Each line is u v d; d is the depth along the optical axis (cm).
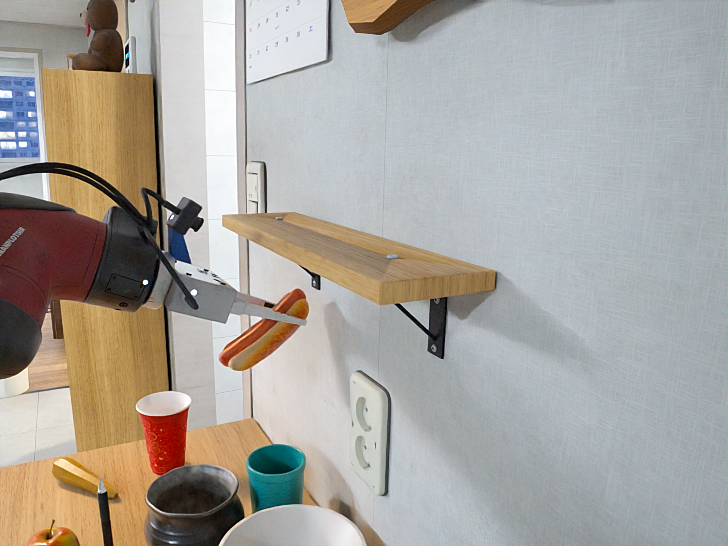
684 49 27.1
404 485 55.5
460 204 44.1
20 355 41.1
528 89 36.7
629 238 31.0
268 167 83.2
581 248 34.0
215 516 61.8
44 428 248.4
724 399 26.8
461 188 43.8
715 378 27.2
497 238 40.6
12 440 236.6
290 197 76.3
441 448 49.2
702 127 26.7
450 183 45.0
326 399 71.1
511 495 41.5
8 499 73.9
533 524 39.6
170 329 178.3
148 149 168.9
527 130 37.1
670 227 28.7
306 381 76.8
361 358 61.5
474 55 41.0
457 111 43.4
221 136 214.7
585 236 33.7
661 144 28.7
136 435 184.7
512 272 39.6
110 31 163.3
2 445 232.0
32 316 42.5
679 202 28.1
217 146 214.8
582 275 34.1
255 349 64.2
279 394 87.6
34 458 223.7
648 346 30.4
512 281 39.6
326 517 63.7
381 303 36.3
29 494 75.4
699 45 26.4
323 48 61.8
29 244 45.9
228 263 226.4
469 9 41.0
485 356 42.9
